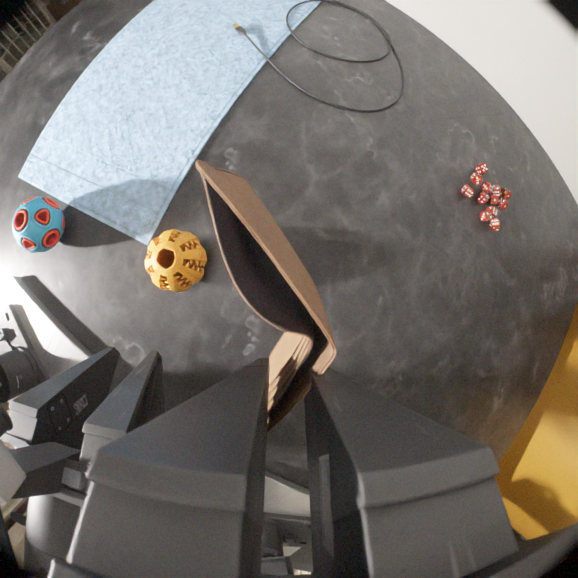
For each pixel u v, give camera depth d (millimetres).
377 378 338
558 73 225
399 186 336
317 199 323
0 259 267
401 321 340
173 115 294
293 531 303
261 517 59
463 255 352
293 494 312
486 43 288
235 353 316
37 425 89
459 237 350
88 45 269
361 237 331
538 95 296
